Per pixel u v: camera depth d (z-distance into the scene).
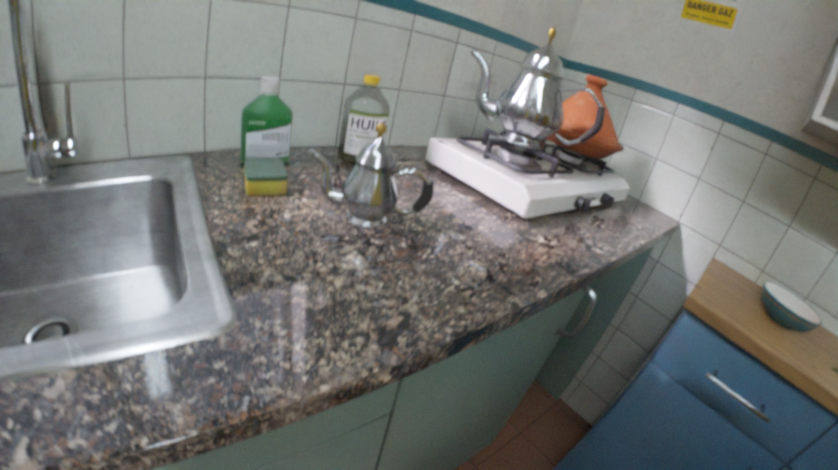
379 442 0.470
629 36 0.970
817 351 0.519
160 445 0.177
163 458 0.182
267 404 0.231
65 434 0.153
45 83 0.378
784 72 0.645
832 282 0.618
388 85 0.812
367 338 0.316
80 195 0.417
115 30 0.416
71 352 0.201
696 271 0.931
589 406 1.285
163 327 0.257
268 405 0.230
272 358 0.269
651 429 0.712
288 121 0.613
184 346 0.251
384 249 0.459
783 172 0.696
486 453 1.114
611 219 0.796
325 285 0.369
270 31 0.586
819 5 0.530
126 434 0.172
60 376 0.183
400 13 0.725
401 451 0.547
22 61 0.302
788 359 0.476
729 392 0.536
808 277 0.669
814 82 0.591
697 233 0.917
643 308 1.084
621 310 1.150
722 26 0.740
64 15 0.351
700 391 0.618
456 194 0.695
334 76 0.719
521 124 0.688
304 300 0.340
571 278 0.497
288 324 0.307
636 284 1.097
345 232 0.475
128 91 0.479
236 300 0.315
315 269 0.389
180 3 0.461
